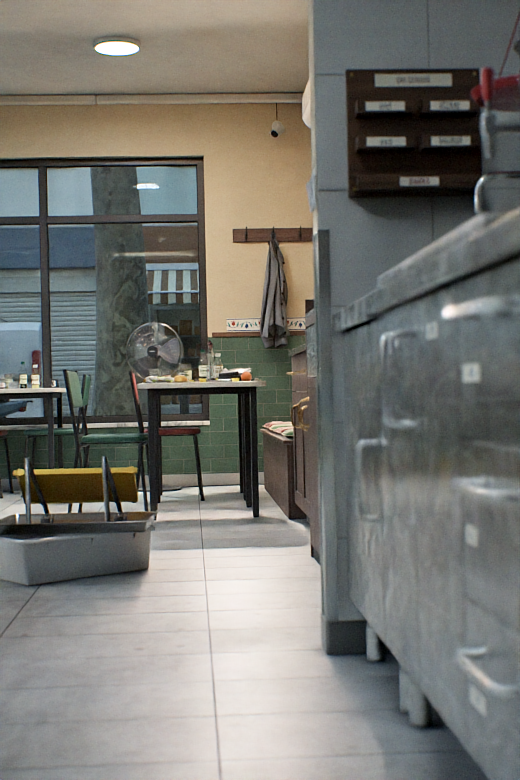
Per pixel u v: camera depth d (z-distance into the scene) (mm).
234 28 7191
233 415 8771
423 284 1850
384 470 2409
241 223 8778
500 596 1516
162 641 3272
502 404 1485
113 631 3426
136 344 8397
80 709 2580
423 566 2022
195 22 7057
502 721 1521
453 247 1638
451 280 1726
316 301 3129
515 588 1445
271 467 7592
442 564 1867
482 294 1573
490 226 1437
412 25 3068
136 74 8171
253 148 8785
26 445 8086
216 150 8769
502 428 1488
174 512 6834
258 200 8786
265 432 7805
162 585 4231
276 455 7118
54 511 7059
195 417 8834
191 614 3663
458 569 1754
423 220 3069
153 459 6421
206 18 6987
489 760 1594
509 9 3084
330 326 3052
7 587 4266
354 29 3060
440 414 1856
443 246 1783
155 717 2503
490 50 3080
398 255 3065
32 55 7660
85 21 6990
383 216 3063
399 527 2249
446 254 1681
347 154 3047
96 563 4465
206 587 4167
